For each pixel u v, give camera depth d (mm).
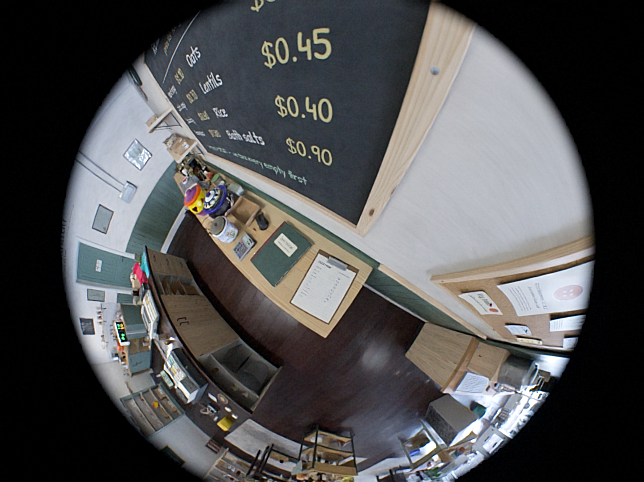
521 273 86
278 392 1133
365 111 114
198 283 1561
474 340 521
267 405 1028
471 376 388
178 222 1824
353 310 1483
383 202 242
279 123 195
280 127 206
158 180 1018
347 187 285
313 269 700
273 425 862
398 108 89
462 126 64
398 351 1298
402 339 1344
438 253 278
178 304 858
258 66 75
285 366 1278
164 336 496
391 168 166
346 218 418
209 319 1122
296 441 722
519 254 86
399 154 137
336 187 308
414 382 1106
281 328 1430
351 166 222
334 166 247
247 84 111
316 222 667
